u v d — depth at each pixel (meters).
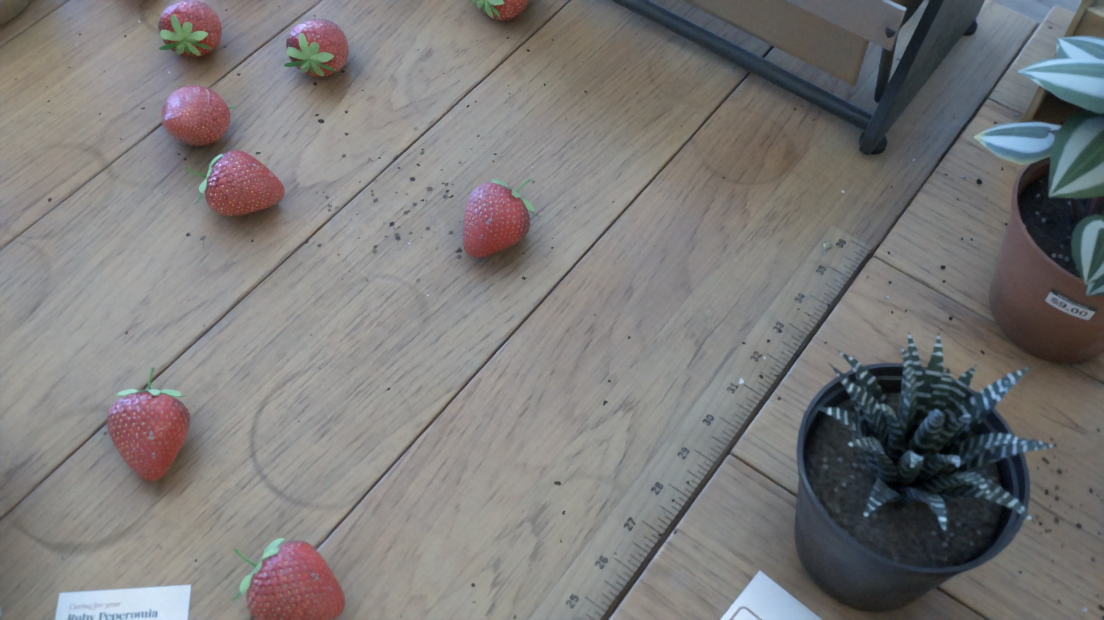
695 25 0.832
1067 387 0.667
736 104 0.817
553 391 0.680
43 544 0.619
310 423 0.665
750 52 0.819
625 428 0.667
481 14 0.865
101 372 0.681
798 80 0.802
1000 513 0.541
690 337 0.704
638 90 0.823
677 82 0.829
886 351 0.678
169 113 0.748
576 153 0.788
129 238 0.738
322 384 0.679
